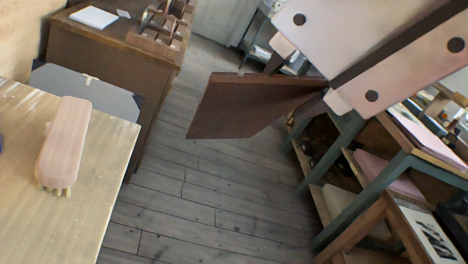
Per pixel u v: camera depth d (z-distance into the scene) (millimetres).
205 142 2192
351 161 1740
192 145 2091
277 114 221
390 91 122
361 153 1770
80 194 348
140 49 1133
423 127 1719
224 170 2021
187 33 1579
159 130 2060
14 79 1007
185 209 1588
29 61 1079
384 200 1353
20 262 253
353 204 1560
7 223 276
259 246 1599
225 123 241
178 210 1561
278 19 134
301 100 189
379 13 105
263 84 156
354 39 118
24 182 323
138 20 1209
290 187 2206
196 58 3543
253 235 1648
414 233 1125
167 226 1443
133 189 1536
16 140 364
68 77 994
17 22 879
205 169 1940
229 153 2215
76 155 339
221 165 2052
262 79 155
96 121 471
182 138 2106
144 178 1635
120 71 1176
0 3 746
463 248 1151
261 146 2514
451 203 1597
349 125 1832
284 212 1935
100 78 1189
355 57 123
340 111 155
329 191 1934
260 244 1614
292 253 1660
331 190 1955
